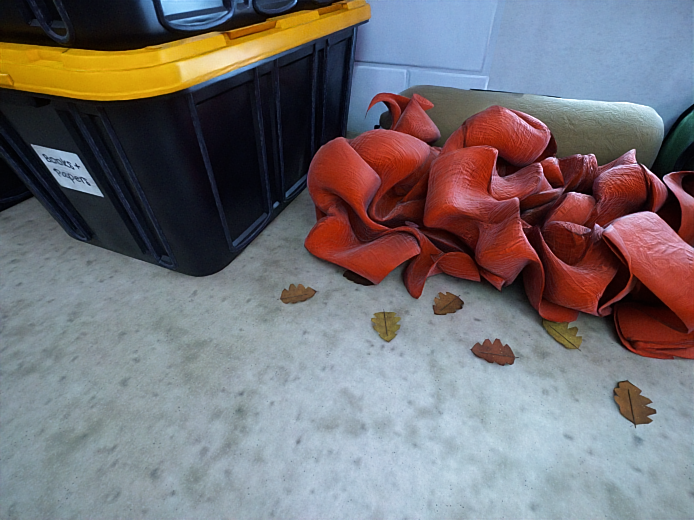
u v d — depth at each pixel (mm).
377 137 621
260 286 630
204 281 642
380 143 613
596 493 382
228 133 562
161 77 389
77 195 601
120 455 418
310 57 717
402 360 511
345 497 382
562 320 551
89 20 392
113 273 661
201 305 597
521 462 406
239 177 626
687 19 737
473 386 479
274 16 623
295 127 757
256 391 477
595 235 498
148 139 447
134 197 549
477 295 606
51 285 639
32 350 533
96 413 457
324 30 674
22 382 492
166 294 618
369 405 460
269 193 721
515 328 552
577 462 406
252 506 377
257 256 694
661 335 502
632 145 735
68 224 700
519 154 637
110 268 672
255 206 707
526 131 619
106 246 699
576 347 522
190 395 474
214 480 397
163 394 476
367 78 1056
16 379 496
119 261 688
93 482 397
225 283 637
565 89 889
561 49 845
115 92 378
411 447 420
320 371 499
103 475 402
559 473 397
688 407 453
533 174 618
